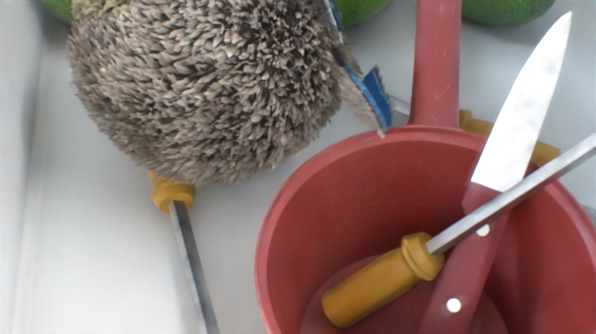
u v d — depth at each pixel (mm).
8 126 513
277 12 447
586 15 665
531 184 443
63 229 543
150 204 556
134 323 512
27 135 557
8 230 502
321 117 483
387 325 517
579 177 584
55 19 633
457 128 496
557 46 464
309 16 454
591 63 639
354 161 481
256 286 423
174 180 499
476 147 481
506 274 512
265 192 565
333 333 512
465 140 482
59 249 535
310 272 510
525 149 468
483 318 522
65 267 529
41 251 534
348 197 498
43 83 599
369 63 628
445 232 469
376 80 495
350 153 476
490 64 634
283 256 468
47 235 540
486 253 469
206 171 476
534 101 467
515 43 646
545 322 482
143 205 555
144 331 510
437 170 496
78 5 475
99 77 458
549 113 612
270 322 418
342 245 521
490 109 611
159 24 437
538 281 489
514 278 507
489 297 529
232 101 446
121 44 444
